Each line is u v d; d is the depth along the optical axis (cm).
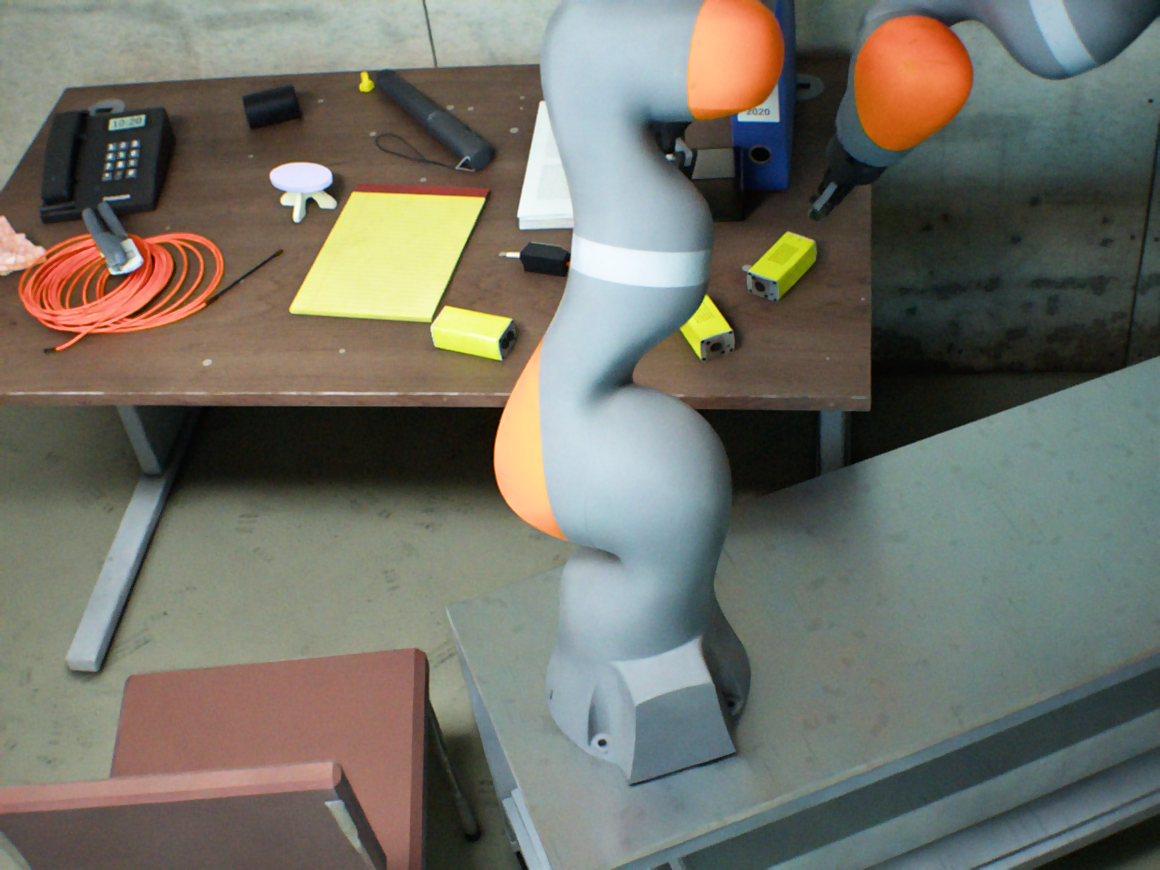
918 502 206.3
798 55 263.0
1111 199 274.1
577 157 151.3
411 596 286.6
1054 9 162.7
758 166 231.4
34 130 295.9
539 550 290.4
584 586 175.3
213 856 172.0
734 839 208.6
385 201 242.2
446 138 248.0
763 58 146.8
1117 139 265.0
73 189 251.9
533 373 161.4
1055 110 263.0
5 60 284.7
